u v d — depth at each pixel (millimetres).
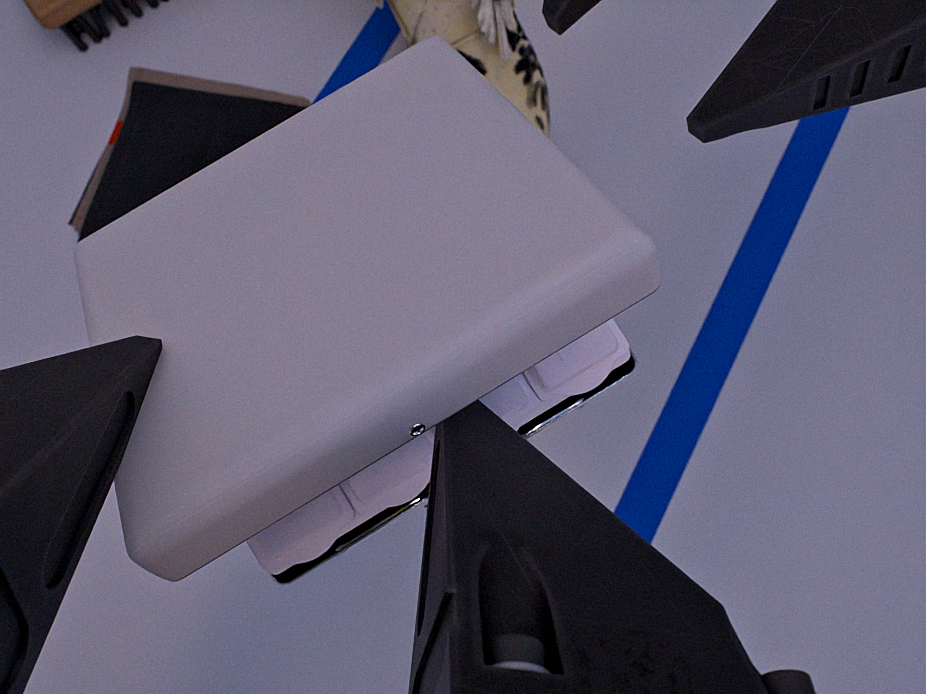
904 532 361
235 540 104
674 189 418
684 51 443
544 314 101
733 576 361
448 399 103
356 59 455
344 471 104
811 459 373
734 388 386
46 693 365
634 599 76
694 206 415
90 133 452
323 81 452
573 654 67
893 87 122
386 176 122
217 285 120
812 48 116
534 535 84
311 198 125
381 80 139
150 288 125
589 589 76
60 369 99
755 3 449
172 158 429
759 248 406
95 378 98
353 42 458
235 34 466
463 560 77
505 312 100
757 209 412
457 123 125
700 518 369
